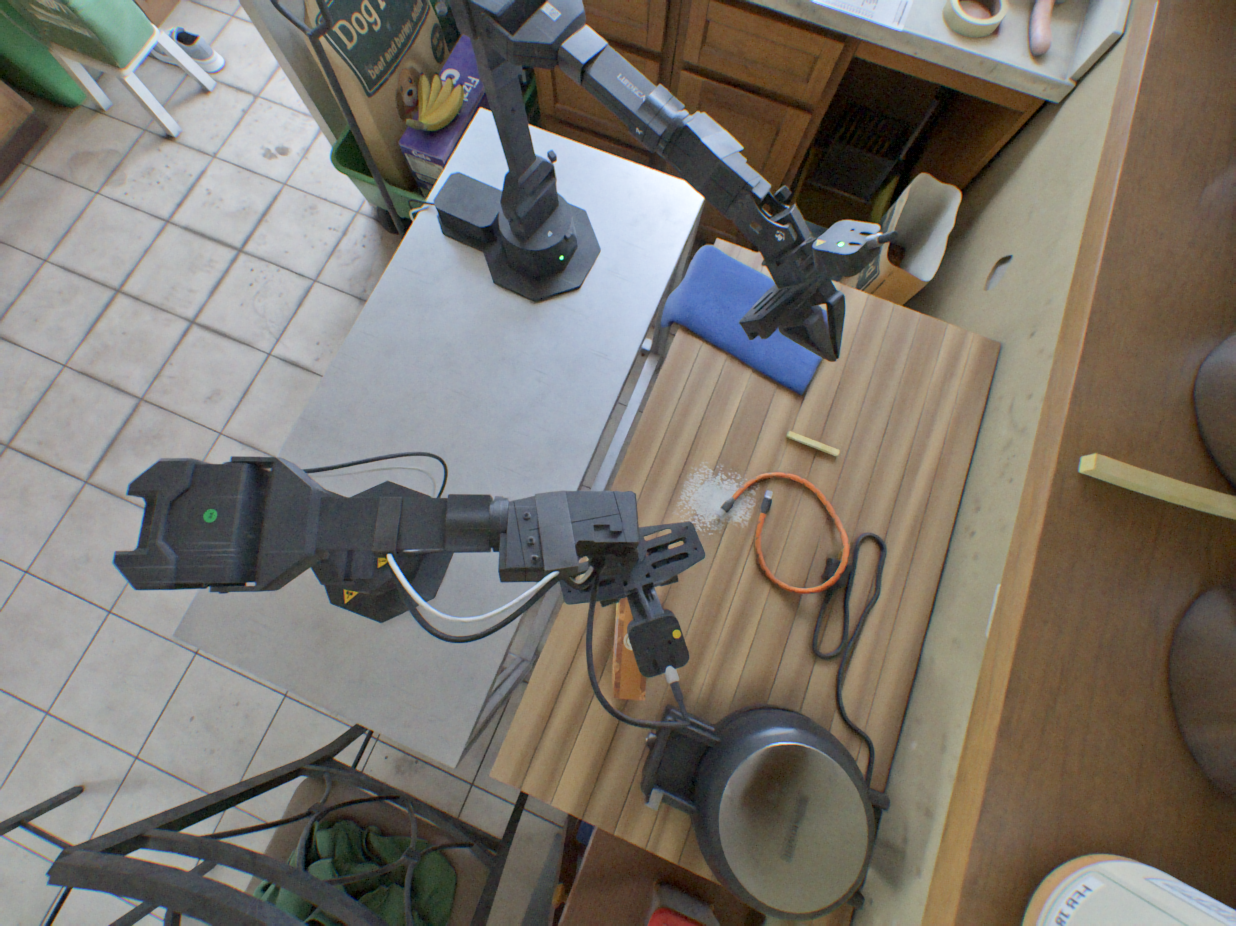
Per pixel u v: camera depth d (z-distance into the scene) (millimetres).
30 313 1774
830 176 1669
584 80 515
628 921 829
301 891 601
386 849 969
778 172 1359
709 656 716
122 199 1882
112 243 1840
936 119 1622
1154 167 300
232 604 786
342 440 847
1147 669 236
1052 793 224
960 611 682
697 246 1866
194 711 1494
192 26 2069
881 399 806
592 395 870
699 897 838
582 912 832
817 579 742
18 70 1816
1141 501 254
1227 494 256
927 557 751
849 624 728
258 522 399
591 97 1384
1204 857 219
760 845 564
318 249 1844
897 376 815
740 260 859
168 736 1478
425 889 978
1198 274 284
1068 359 278
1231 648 215
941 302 1121
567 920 829
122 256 1829
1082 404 266
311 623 781
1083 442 261
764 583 739
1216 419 253
